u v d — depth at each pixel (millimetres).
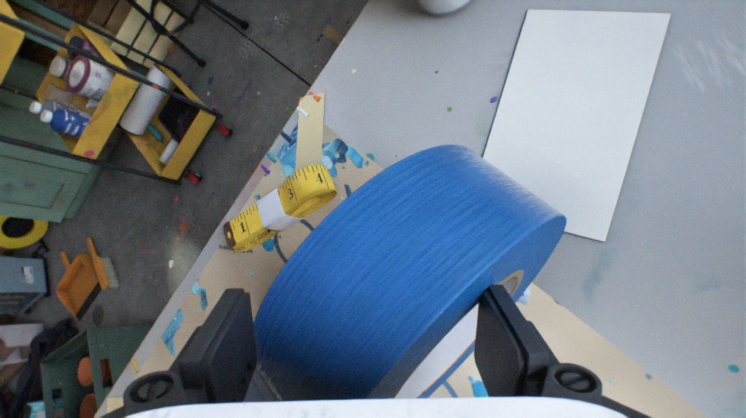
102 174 2014
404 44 291
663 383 194
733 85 199
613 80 223
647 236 206
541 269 227
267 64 1590
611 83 223
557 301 221
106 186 1981
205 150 1681
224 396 111
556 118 234
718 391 184
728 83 200
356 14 1425
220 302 126
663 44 216
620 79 221
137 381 96
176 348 350
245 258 329
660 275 201
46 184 1849
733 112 197
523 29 251
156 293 1685
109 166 1355
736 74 199
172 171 1534
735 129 196
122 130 1982
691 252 197
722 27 204
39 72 1820
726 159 196
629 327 204
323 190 279
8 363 1984
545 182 231
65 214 2037
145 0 1723
